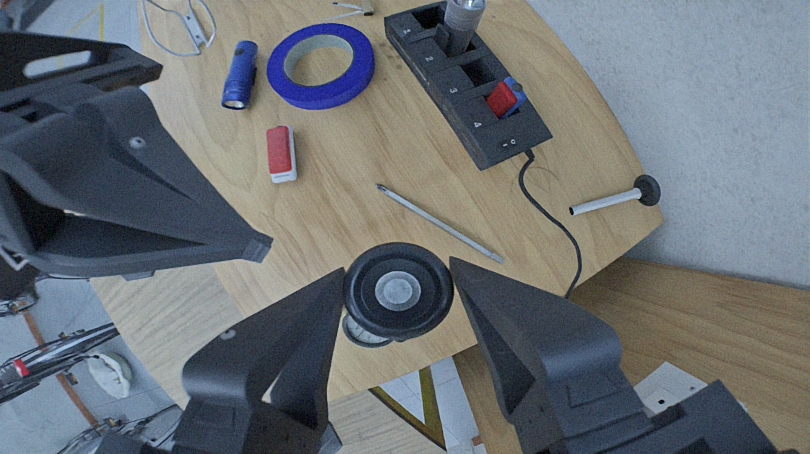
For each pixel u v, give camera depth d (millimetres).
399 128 273
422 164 274
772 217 153
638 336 239
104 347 1030
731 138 169
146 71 72
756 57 107
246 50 231
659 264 336
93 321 1026
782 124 113
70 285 1010
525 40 283
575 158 286
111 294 366
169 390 373
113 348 1038
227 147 260
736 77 134
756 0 79
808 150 99
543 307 63
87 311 1023
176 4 248
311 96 243
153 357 372
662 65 200
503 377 72
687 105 200
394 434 407
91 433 508
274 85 240
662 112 236
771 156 135
